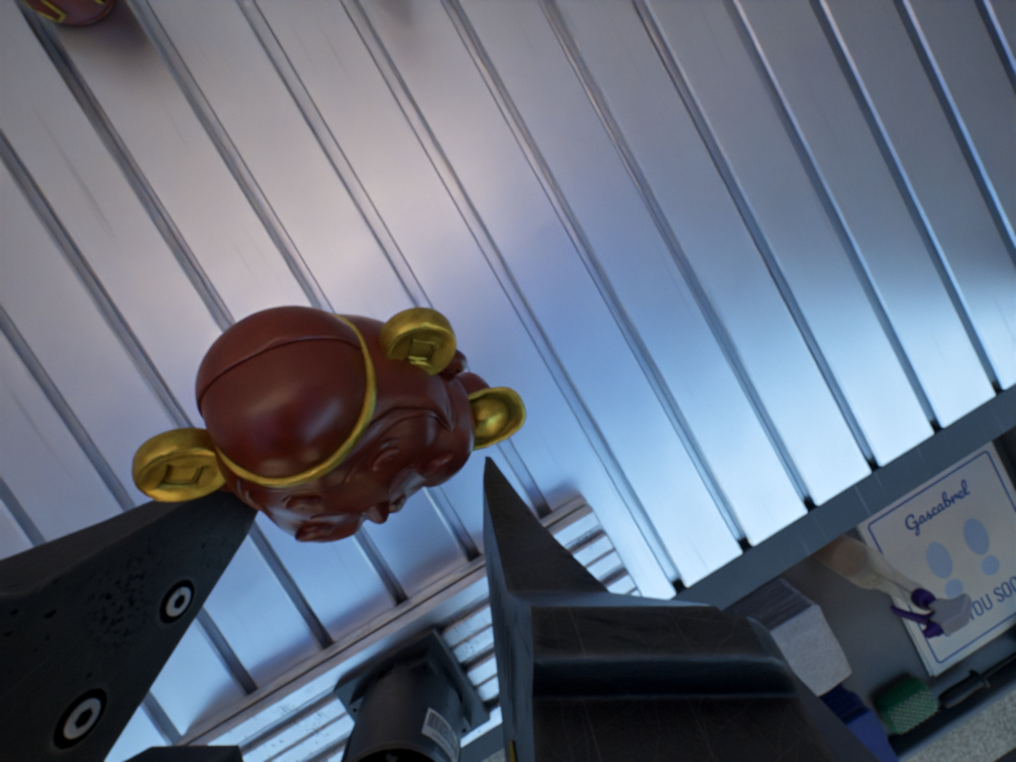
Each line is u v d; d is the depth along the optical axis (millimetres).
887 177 314
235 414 71
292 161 279
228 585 287
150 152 272
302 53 277
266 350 74
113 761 285
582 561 275
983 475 1063
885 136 314
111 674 80
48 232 269
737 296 308
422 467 96
